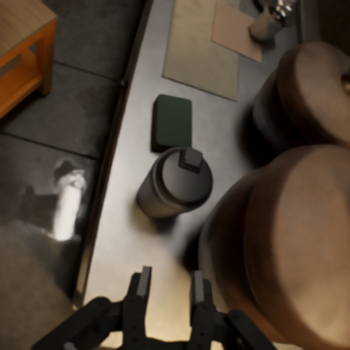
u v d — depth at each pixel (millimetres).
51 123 1120
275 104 550
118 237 520
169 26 675
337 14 882
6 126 1061
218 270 398
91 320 174
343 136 497
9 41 733
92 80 1220
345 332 311
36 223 1015
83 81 1206
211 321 184
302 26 819
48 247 1008
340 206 332
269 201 337
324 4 954
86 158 1132
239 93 688
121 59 1289
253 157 654
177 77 640
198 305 197
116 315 189
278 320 320
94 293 483
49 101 1139
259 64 734
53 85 1160
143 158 572
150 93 612
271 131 575
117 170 550
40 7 786
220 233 404
